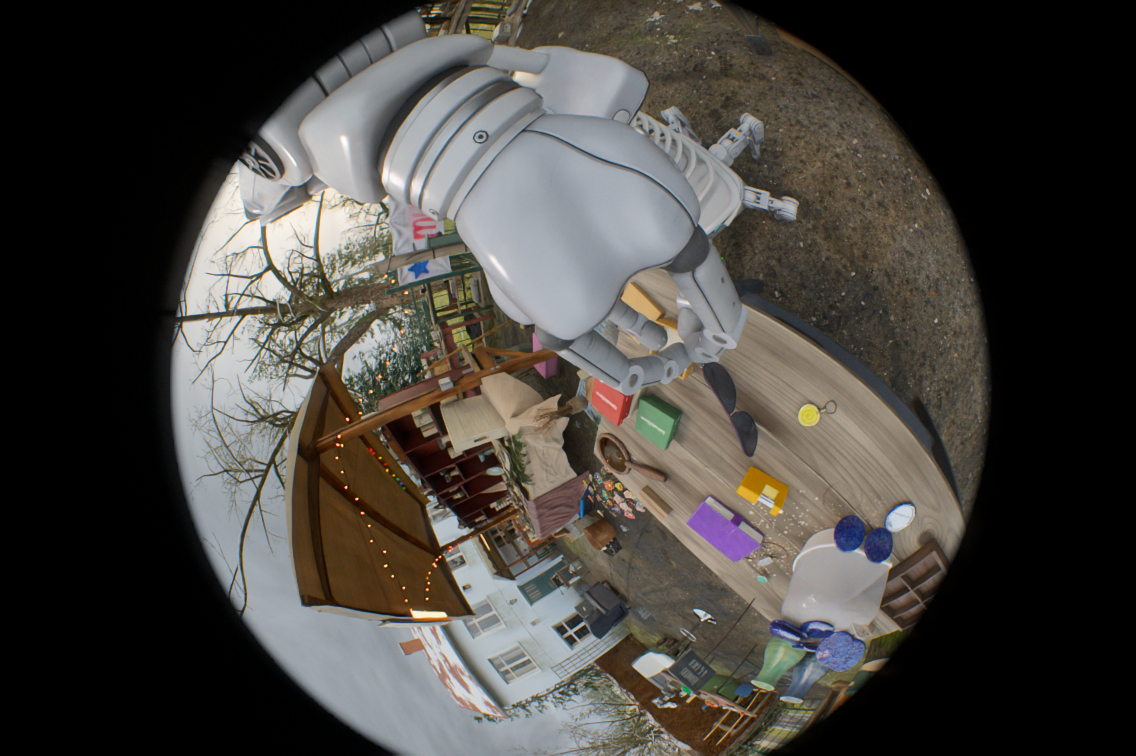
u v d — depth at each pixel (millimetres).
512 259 57
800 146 309
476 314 3398
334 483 1027
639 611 3438
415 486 2608
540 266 58
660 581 2265
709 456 372
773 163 441
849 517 160
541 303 65
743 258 748
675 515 497
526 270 59
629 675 3916
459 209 57
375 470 1817
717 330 91
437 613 1119
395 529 1645
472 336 3378
